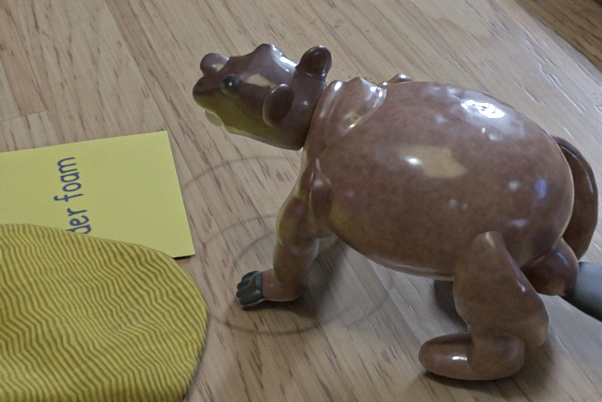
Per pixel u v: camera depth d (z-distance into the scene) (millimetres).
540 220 386
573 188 400
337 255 459
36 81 553
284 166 500
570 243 429
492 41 562
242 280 443
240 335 430
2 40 580
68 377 401
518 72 543
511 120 398
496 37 564
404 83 415
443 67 548
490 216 381
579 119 515
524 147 391
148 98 540
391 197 385
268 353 423
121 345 412
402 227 385
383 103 405
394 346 423
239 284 443
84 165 502
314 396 408
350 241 399
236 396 410
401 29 573
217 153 508
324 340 427
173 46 570
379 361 419
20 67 562
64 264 446
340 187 394
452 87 411
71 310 429
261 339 429
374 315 435
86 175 497
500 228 382
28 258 442
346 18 582
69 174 498
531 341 399
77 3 603
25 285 432
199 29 580
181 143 515
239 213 479
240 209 481
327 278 450
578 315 431
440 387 409
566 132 509
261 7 593
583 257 453
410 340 425
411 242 385
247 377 416
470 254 382
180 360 414
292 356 422
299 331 431
